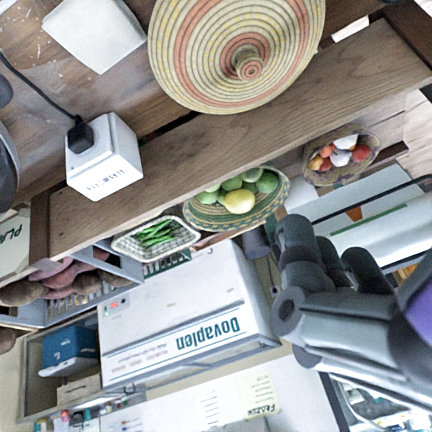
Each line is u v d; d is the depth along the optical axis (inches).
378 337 2.58
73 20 16.30
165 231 34.56
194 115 51.51
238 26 15.49
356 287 5.67
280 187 31.97
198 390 115.57
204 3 14.65
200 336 94.74
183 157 24.48
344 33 59.98
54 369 120.24
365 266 5.56
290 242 4.24
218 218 34.51
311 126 21.23
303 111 21.91
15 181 21.07
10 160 19.80
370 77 20.93
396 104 29.82
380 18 22.88
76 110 21.80
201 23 15.18
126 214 24.49
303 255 4.04
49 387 132.25
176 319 99.65
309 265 3.88
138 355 99.92
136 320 104.83
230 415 108.57
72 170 21.03
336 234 21.94
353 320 2.80
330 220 26.71
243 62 15.94
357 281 5.57
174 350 96.13
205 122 24.98
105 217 25.20
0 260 27.98
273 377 107.97
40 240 26.51
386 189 26.10
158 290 105.94
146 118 23.64
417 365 2.27
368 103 20.28
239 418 107.20
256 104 20.30
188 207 31.10
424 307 2.19
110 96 21.55
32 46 17.98
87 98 21.28
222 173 22.53
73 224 26.27
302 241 4.21
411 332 2.33
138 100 22.28
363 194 26.60
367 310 2.71
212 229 33.85
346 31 59.74
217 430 108.35
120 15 16.71
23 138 22.60
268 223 101.36
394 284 80.80
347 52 22.38
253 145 22.43
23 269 26.50
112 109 22.38
